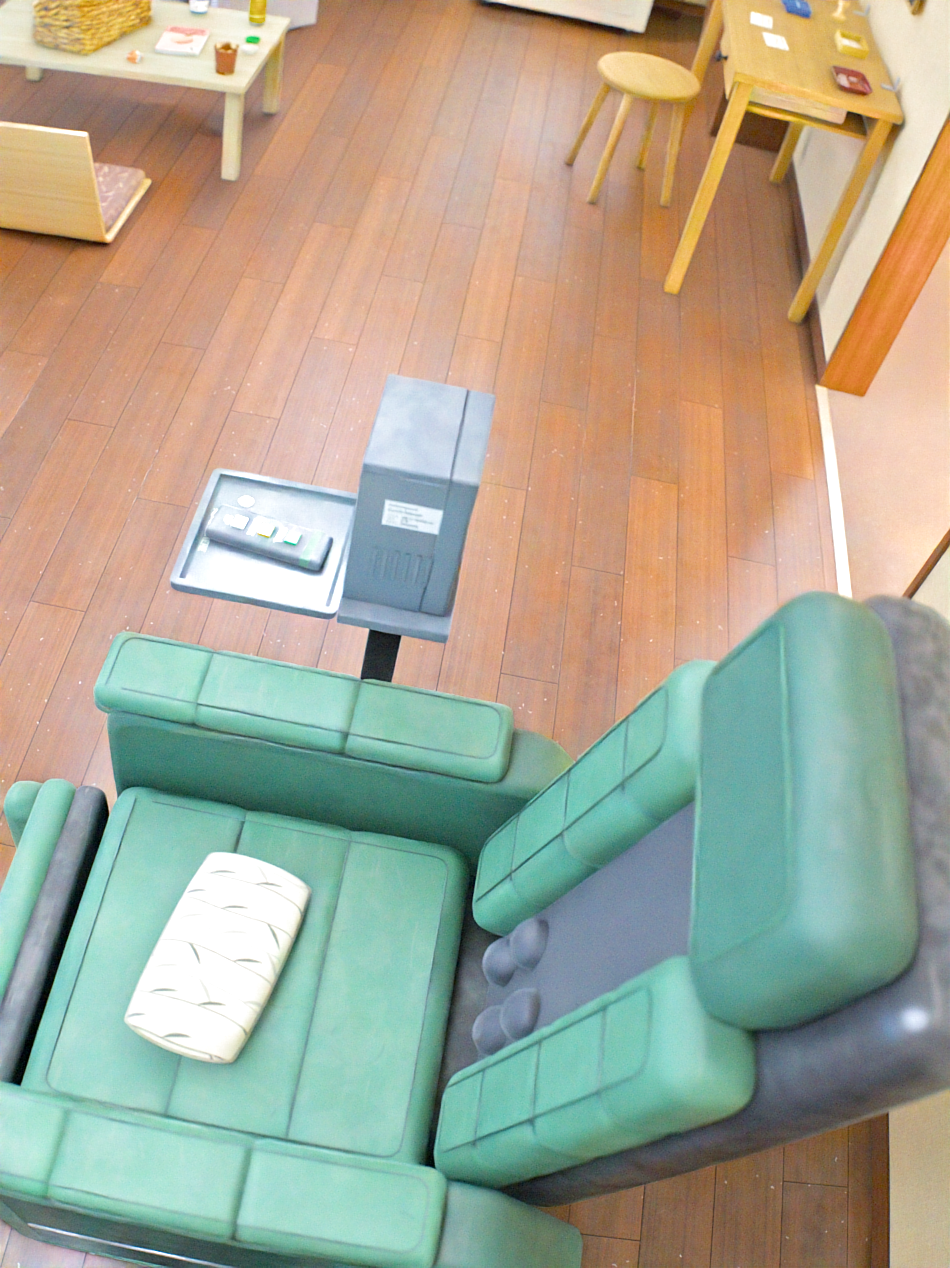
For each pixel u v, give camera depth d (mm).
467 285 3311
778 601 2722
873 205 3072
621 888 1312
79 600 2423
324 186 3542
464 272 3350
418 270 3323
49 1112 1197
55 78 3792
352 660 2434
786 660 1038
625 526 2796
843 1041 912
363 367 3015
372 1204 1192
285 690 1592
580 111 4133
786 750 974
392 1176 1215
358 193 3542
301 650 2431
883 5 3233
